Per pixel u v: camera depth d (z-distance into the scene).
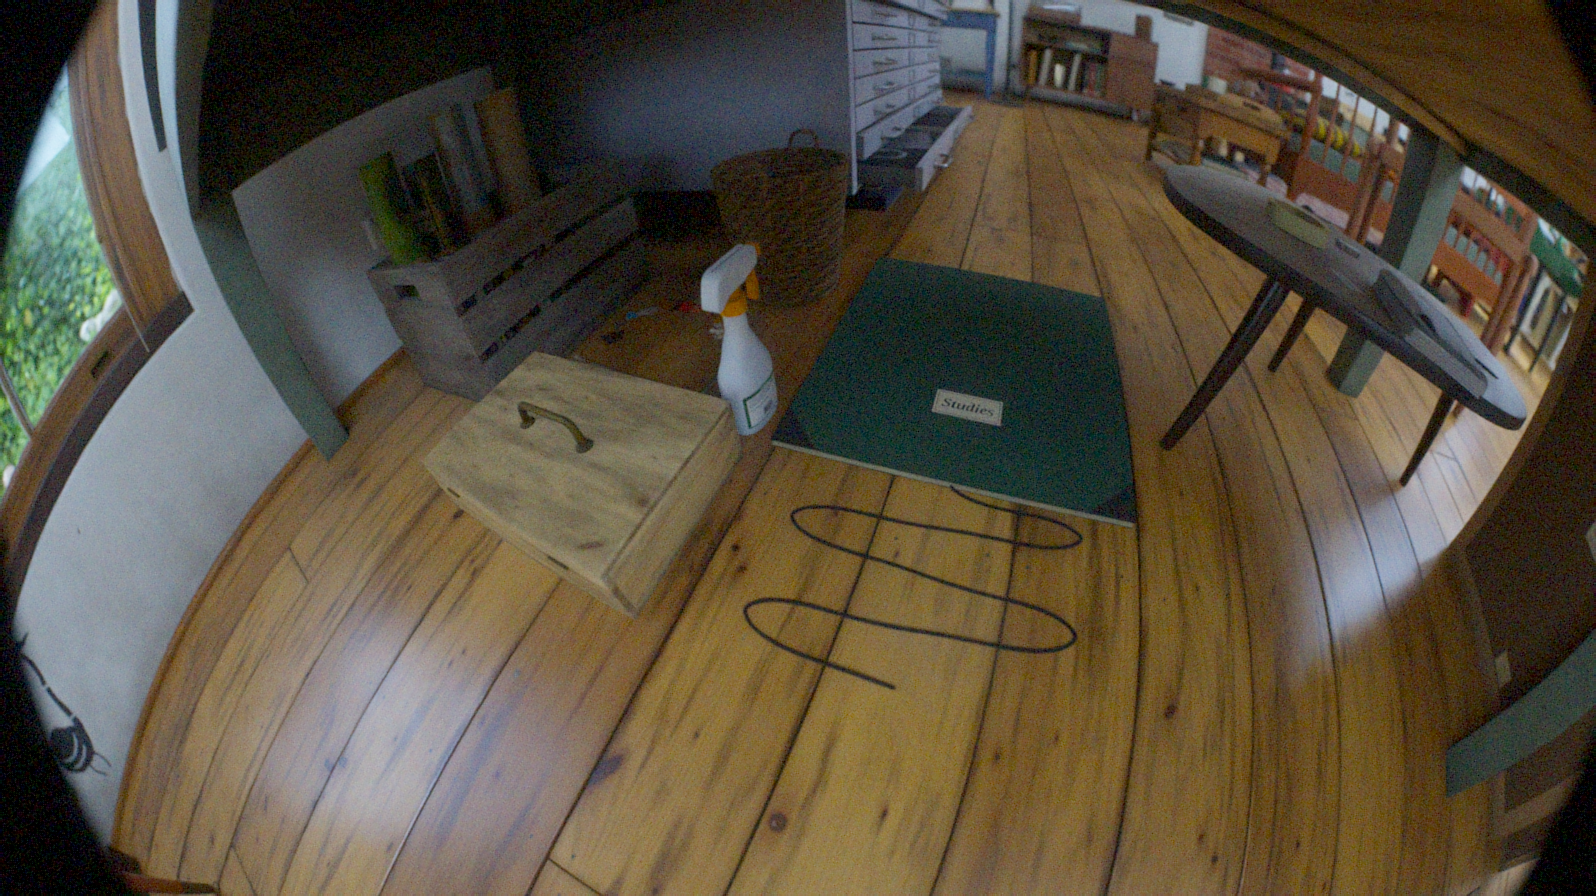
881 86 0.877
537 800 0.300
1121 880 0.226
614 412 0.532
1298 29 0.291
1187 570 0.429
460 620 0.428
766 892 0.260
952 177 1.414
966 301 0.798
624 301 0.915
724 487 0.562
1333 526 0.422
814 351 0.745
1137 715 0.333
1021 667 0.387
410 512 0.541
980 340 0.718
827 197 0.719
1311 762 0.234
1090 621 0.409
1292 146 1.126
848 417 0.617
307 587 0.429
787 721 0.369
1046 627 0.412
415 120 0.712
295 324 0.582
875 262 0.959
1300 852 0.170
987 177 1.425
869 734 0.358
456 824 0.263
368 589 0.443
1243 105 1.116
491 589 0.460
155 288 0.250
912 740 0.351
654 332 0.798
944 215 1.153
